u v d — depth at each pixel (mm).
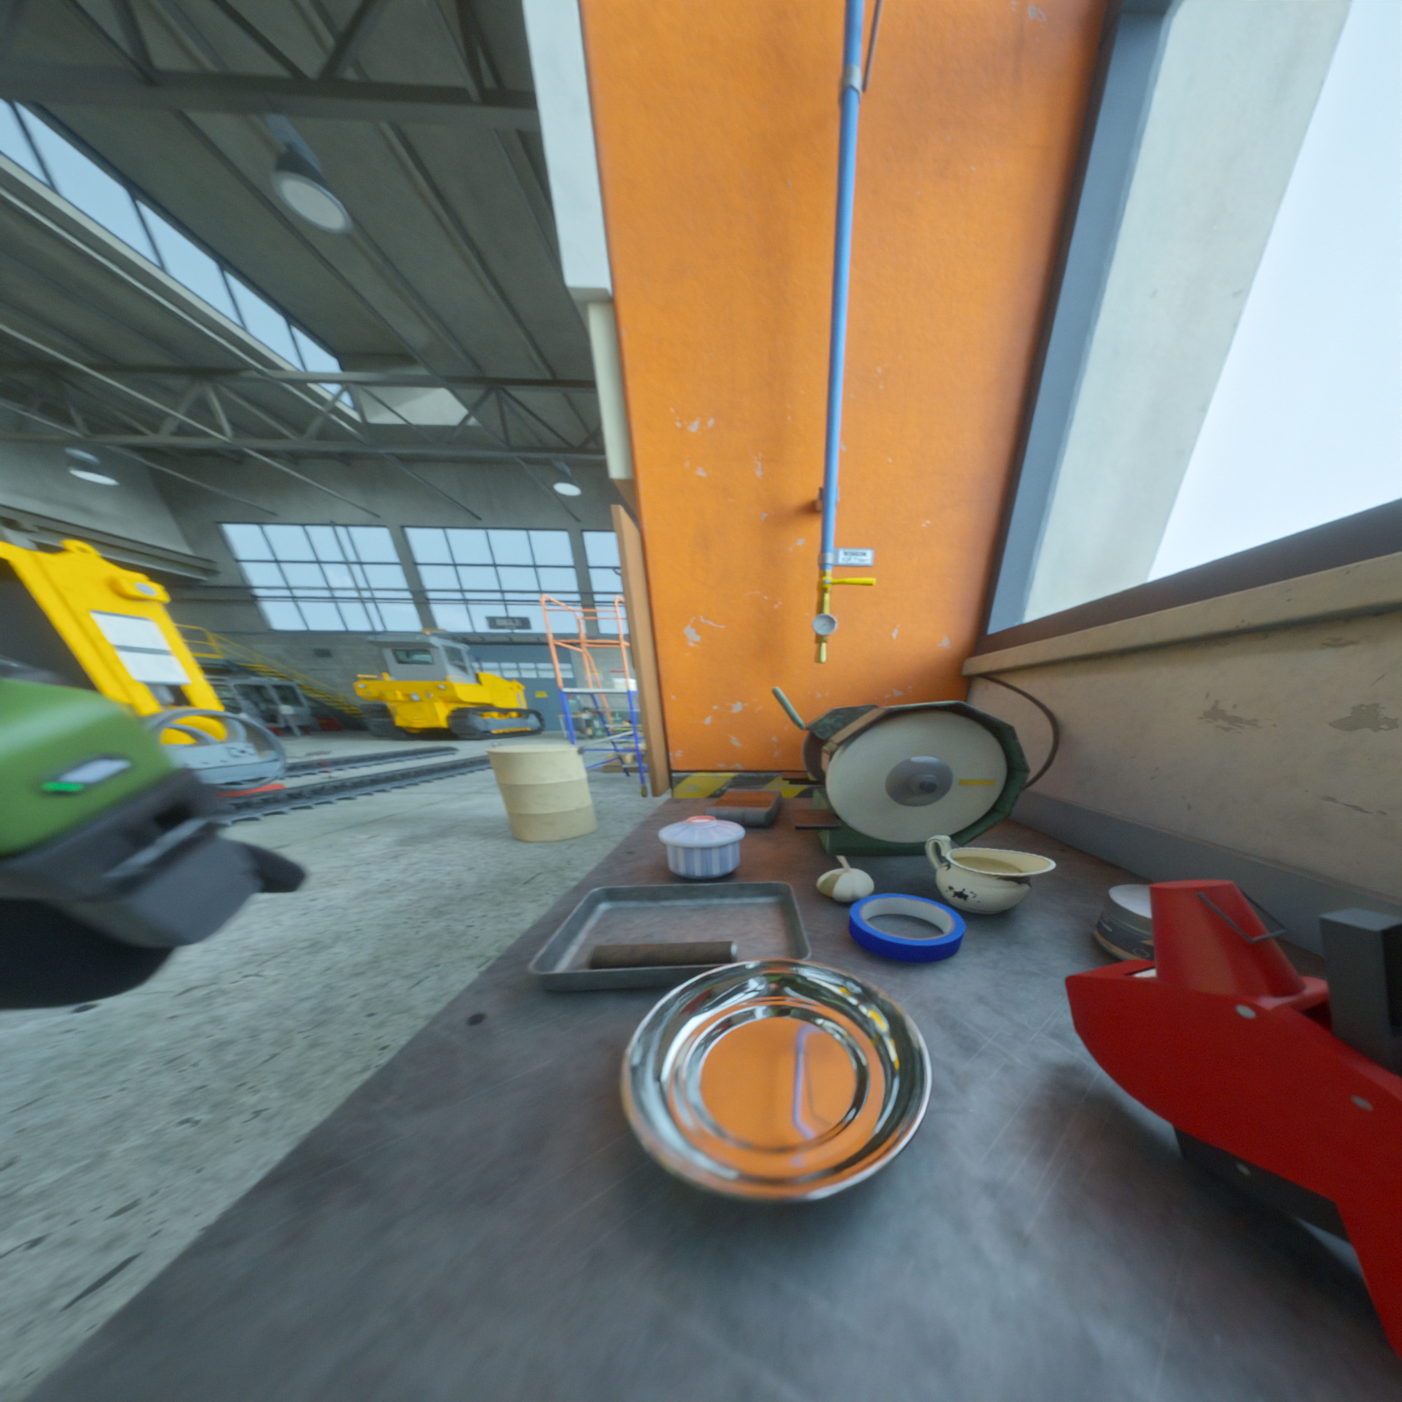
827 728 734
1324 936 141
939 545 909
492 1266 153
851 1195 176
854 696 1049
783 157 664
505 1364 130
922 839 495
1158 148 673
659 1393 124
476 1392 124
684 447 820
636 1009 283
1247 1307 143
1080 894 465
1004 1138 199
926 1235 162
